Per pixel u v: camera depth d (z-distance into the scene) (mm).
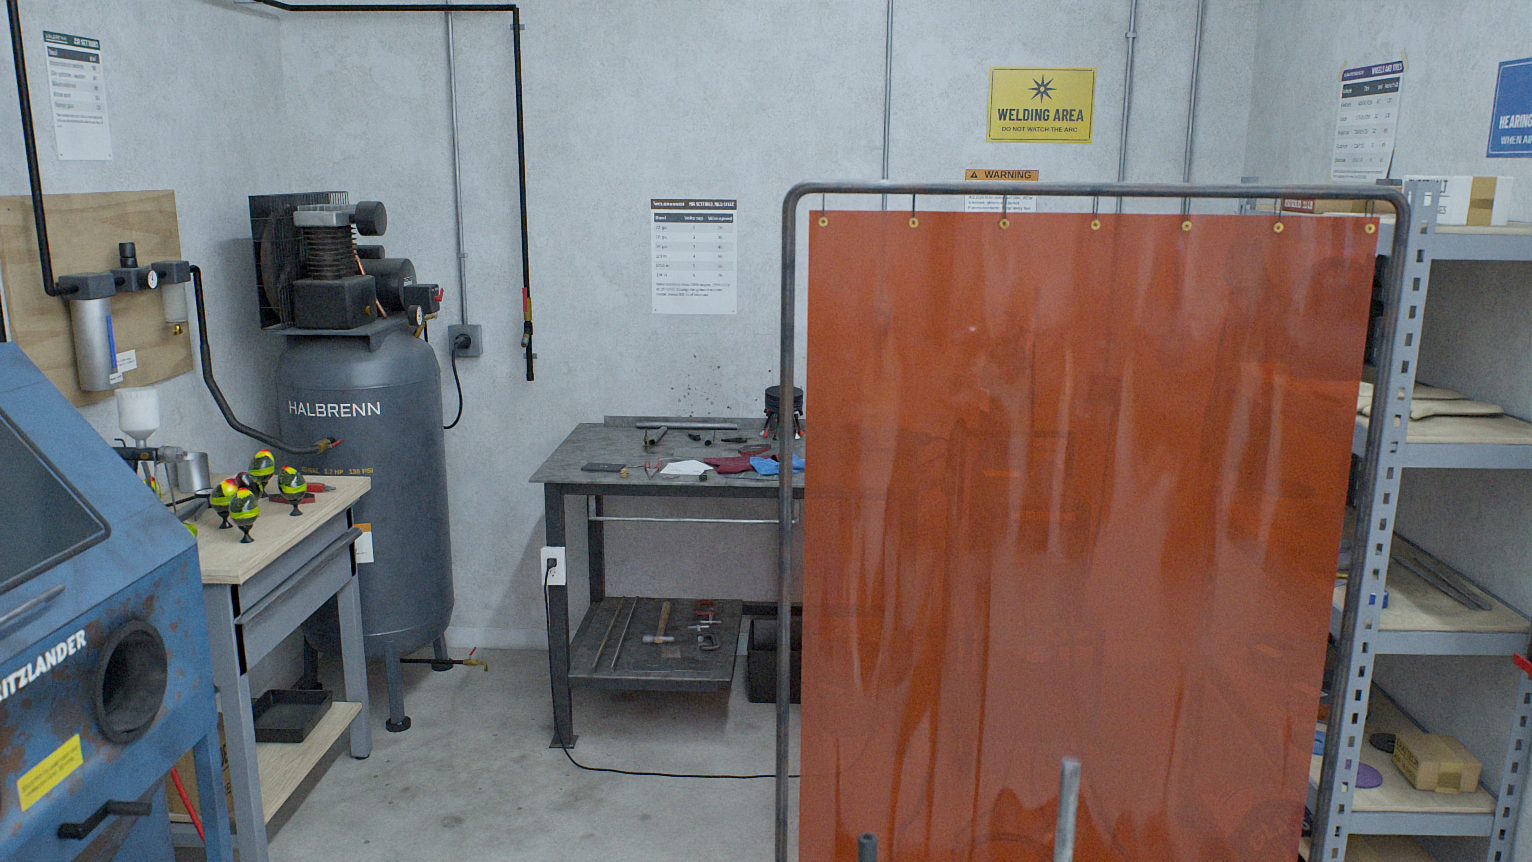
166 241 3143
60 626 1674
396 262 3684
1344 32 3093
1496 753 2357
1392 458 2104
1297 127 3391
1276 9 3555
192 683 2048
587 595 4263
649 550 4212
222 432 3502
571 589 4260
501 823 3171
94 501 1899
